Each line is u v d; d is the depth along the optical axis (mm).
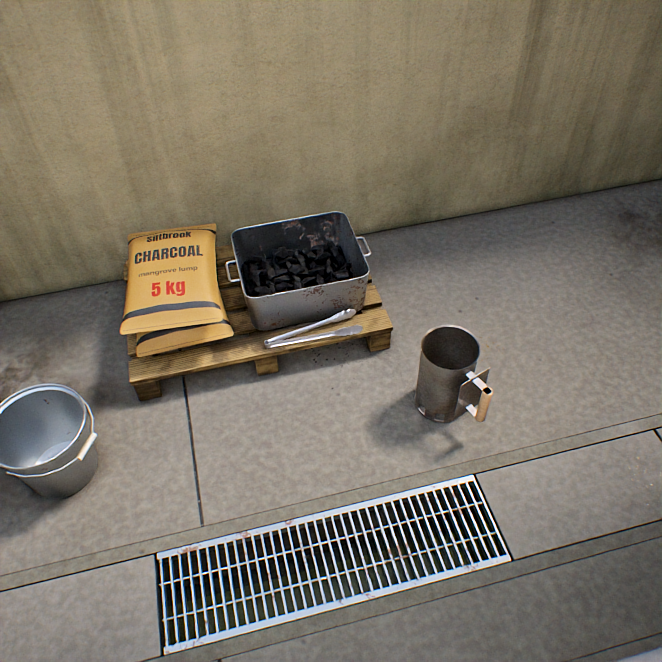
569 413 1919
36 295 2324
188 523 1718
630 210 2554
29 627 1551
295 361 2083
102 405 1987
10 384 2052
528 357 2067
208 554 1660
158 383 1989
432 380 1781
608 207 2570
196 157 2070
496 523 1704
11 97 1788
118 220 2172
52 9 1652
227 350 1985
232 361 1959
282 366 2070
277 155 2140
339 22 1863
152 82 1856
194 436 1902
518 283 2295
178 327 1940
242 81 1921
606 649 1484
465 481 1779
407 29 1929
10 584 1621
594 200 2603
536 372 2025
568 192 2607
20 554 1673
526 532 1676
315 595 1833
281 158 2152
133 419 1948
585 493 1745
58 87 1800
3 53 1700
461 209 2529
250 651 1500
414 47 1978
